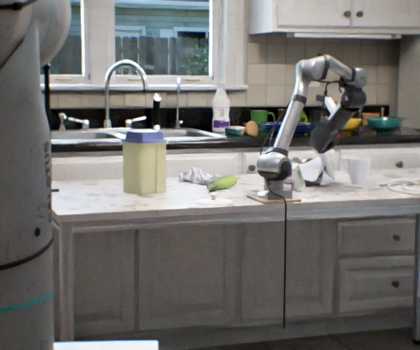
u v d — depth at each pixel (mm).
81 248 3340
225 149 3502
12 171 674
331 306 3753
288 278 3647
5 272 680
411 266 3842
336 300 3744
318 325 3829
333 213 2770
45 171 708
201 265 3511
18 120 672
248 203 2683
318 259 3688
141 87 3932
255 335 3734
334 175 3170
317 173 3078
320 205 2732
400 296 3843
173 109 4019
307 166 3118
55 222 2593
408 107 4232
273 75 4177
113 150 3323
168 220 2585
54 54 811
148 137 2845
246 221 2667
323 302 3715
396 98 4418
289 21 3827
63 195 2827
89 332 3393
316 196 2840
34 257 696
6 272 680
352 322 3883
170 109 4015
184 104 4050
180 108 4030
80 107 3895
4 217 674
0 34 635
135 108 3961
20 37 661
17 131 673
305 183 3116
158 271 3457
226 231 3527
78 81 3941
